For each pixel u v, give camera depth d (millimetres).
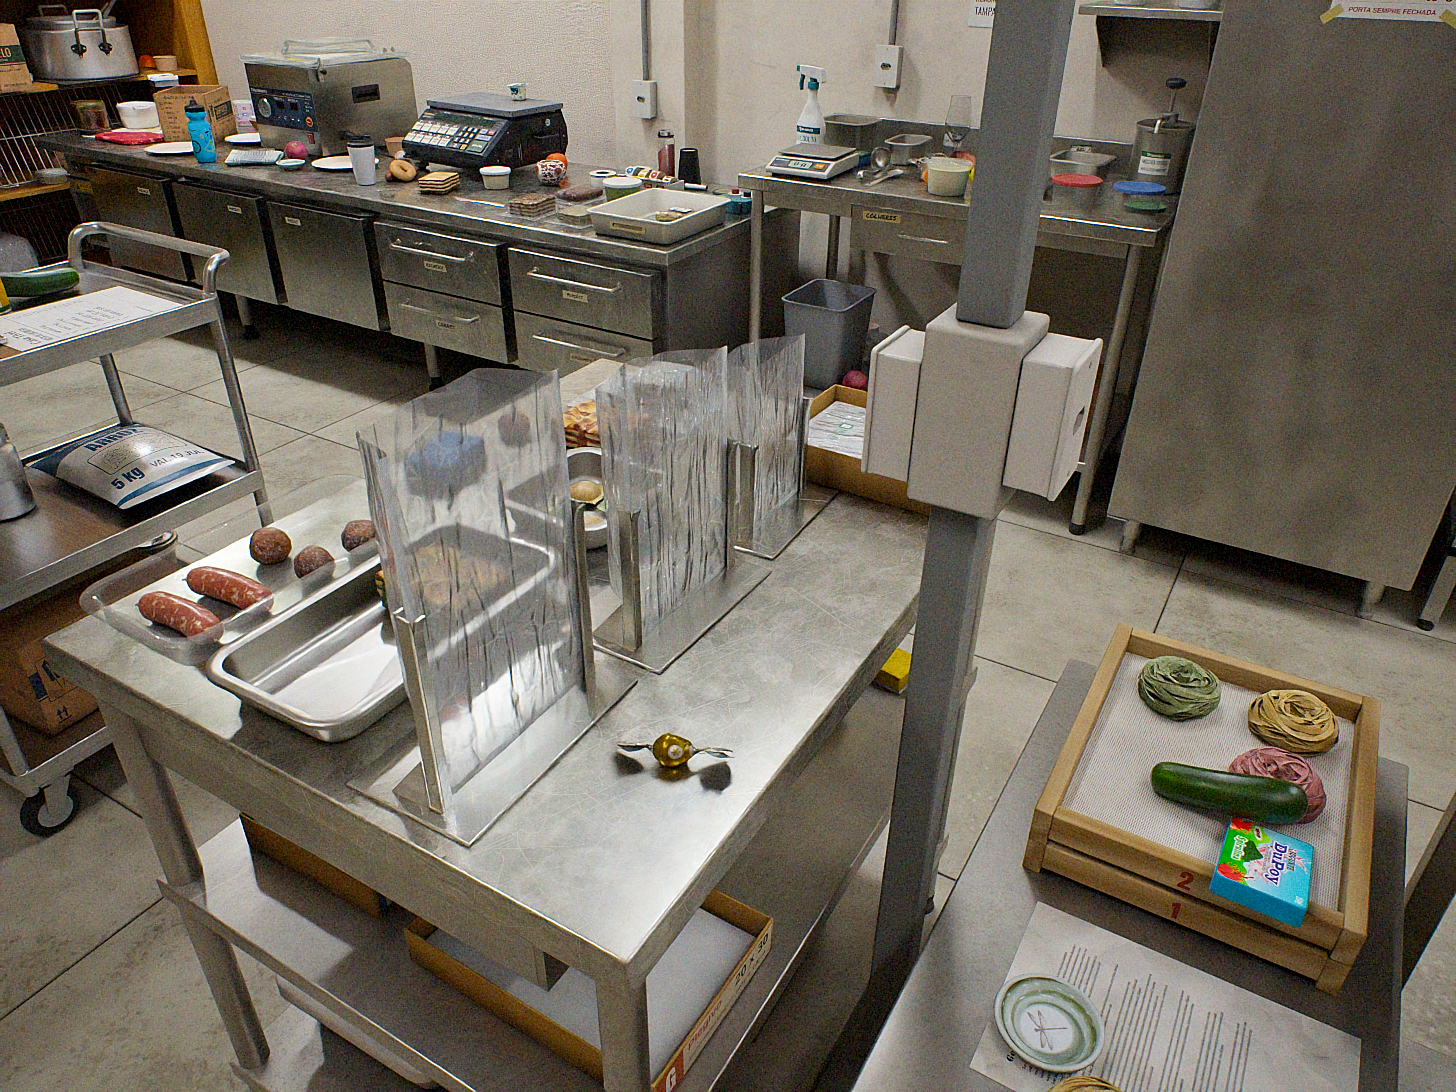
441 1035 1006
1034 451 820
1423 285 2106
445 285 3202
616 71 3559
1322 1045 923
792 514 1210
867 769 1334
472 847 772
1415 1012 1621
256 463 2024
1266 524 2480
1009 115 731
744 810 809
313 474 3146
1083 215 2532
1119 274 3099
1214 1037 928
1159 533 2907
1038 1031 922
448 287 3199
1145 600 2614
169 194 3755
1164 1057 911
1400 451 2262
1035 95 716
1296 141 2109
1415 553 2338
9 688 1889
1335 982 959
